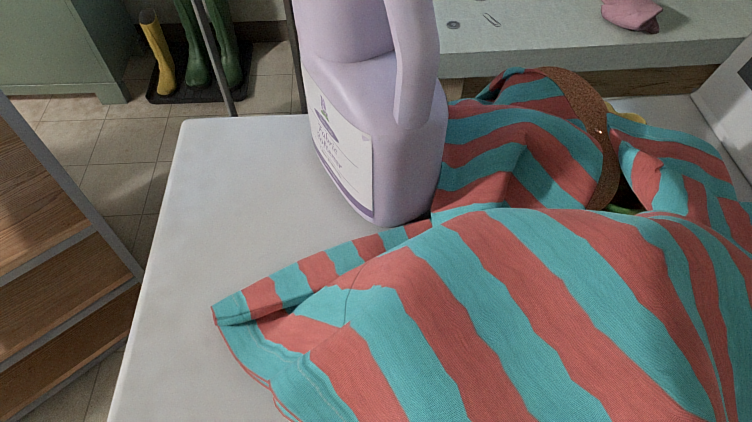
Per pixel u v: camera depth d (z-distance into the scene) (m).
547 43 0.610
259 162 0.491
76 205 0.959
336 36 0.344
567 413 0.208
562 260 0.246
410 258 0.252
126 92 1.892
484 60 0.611
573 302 0.235
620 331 0.223
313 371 0.230
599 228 0.254
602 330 0.225
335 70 0.359
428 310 0.229
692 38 0.614
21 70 1.762
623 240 0.246
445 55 0.601
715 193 0.447
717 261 0.274
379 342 0.223
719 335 0.266
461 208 0.407
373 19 0.341
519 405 0.211
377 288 0.257
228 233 0.440
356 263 0.391
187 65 1.954
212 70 2.011
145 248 1.511
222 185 0.473
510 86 0.473
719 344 0.265
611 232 0.251
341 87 0.355
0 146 1.108
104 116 1.858
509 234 0.259
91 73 1.787
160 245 0.433
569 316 0.231
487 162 0.411
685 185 0.409
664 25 0.630
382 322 0.226
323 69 0.364
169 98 1.914
